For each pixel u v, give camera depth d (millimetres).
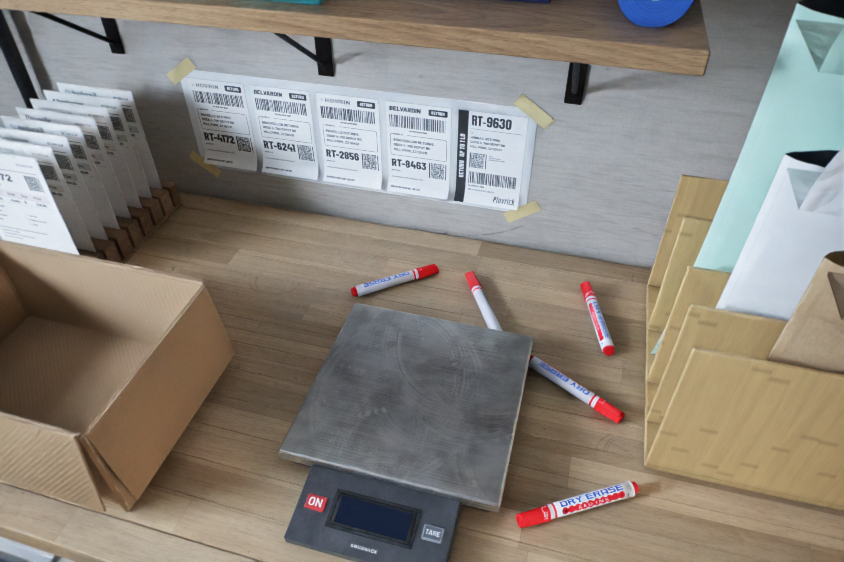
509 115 896
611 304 919
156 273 756
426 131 948
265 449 736
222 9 600
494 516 671
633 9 543
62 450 598
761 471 664
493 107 894
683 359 673
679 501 682
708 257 696
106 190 987
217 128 1053
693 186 816
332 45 901
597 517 669
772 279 593
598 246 1000
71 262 790
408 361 785
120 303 818
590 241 998
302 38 907
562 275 968
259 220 1083
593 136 883
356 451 687
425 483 657
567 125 883
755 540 647
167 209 1079
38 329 881
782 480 664
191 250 1021
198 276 972
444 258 1001
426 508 648
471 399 740
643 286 948
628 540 649
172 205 1090
